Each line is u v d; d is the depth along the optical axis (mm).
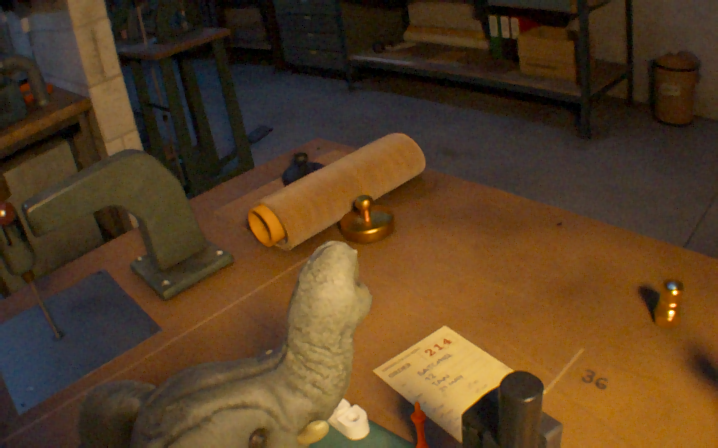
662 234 2139
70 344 690
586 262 698
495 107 3596
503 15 3459
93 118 2016
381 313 677
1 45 2962
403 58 3932
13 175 1844
